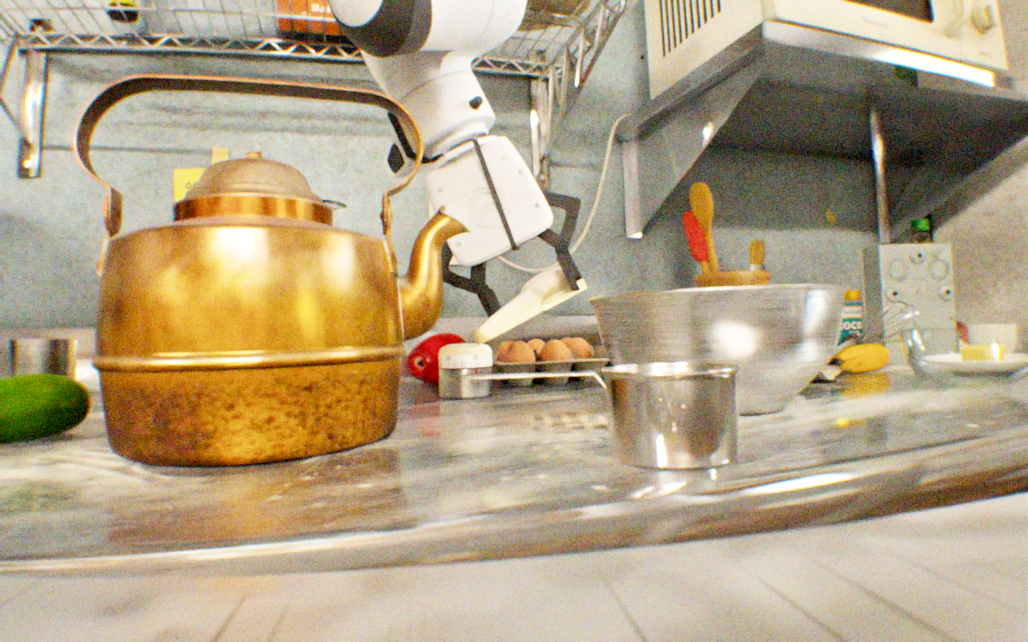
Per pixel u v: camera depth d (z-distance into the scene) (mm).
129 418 354
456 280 590
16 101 802
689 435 317
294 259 369
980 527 141
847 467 314
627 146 1151
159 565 214
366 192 1005
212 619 111
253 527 240
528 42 1105
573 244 1114
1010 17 1127
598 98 1143
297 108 977
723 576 127
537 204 566
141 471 340
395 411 451
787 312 443
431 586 128
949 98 934
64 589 121
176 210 411
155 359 342
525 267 1083
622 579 128
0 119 837
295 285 367
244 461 354
